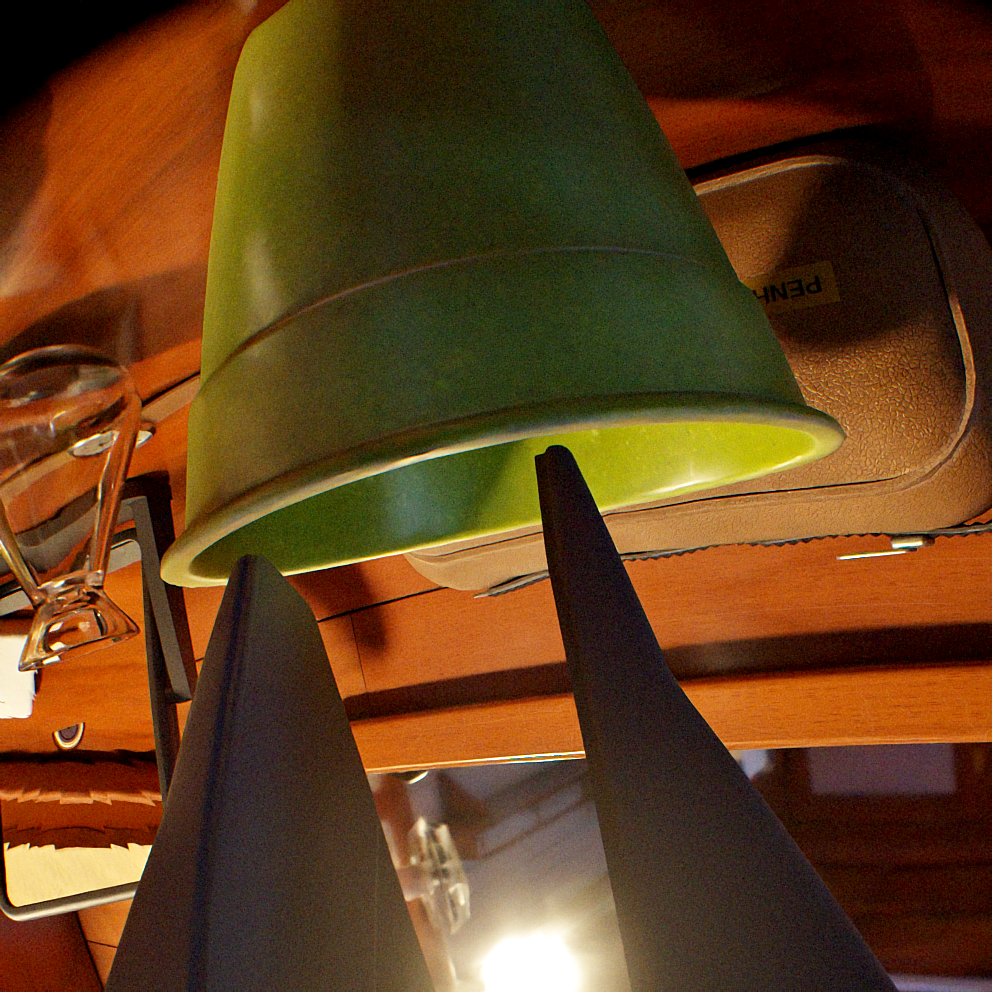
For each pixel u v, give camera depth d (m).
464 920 0.505
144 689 0.457
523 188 0.084
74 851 0.466
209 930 0.063
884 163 0.154
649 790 0.056
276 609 0.079
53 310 0.172
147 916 0.064
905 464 0.184
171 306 0.205
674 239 0.095
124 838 0.462
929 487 0.188
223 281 0.097
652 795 0.055
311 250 0.086
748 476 0.161
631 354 0.089
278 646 0.078
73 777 0.465
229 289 0.095
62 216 0.126
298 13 0.077
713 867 0.053
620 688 0.059
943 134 0.157
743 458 0.158
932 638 0.322
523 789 0.447
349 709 0.510
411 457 0.084
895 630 0.329
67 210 0.125
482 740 0.436
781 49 0.119
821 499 0.202
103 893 0.459
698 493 0.220
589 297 0.087
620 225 0.090
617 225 0.089
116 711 0.460
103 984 0.907
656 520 0.233
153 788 0.459
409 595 0.455
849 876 0.369
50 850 0.467
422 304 0.084
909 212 0.154
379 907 0.092
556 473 0.067
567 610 0.063
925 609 0.319
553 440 0.180
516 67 0.081
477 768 0.458
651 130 0.097
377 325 0.085
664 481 0.176
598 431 0.176
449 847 0.490
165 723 0.451
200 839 0.065
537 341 0.086
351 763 0.090
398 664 0.476
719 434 0.159
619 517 0.238
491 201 0.084
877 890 0.364
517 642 0.429
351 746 0.090
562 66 0.084
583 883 0.448
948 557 0.306
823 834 0.368
